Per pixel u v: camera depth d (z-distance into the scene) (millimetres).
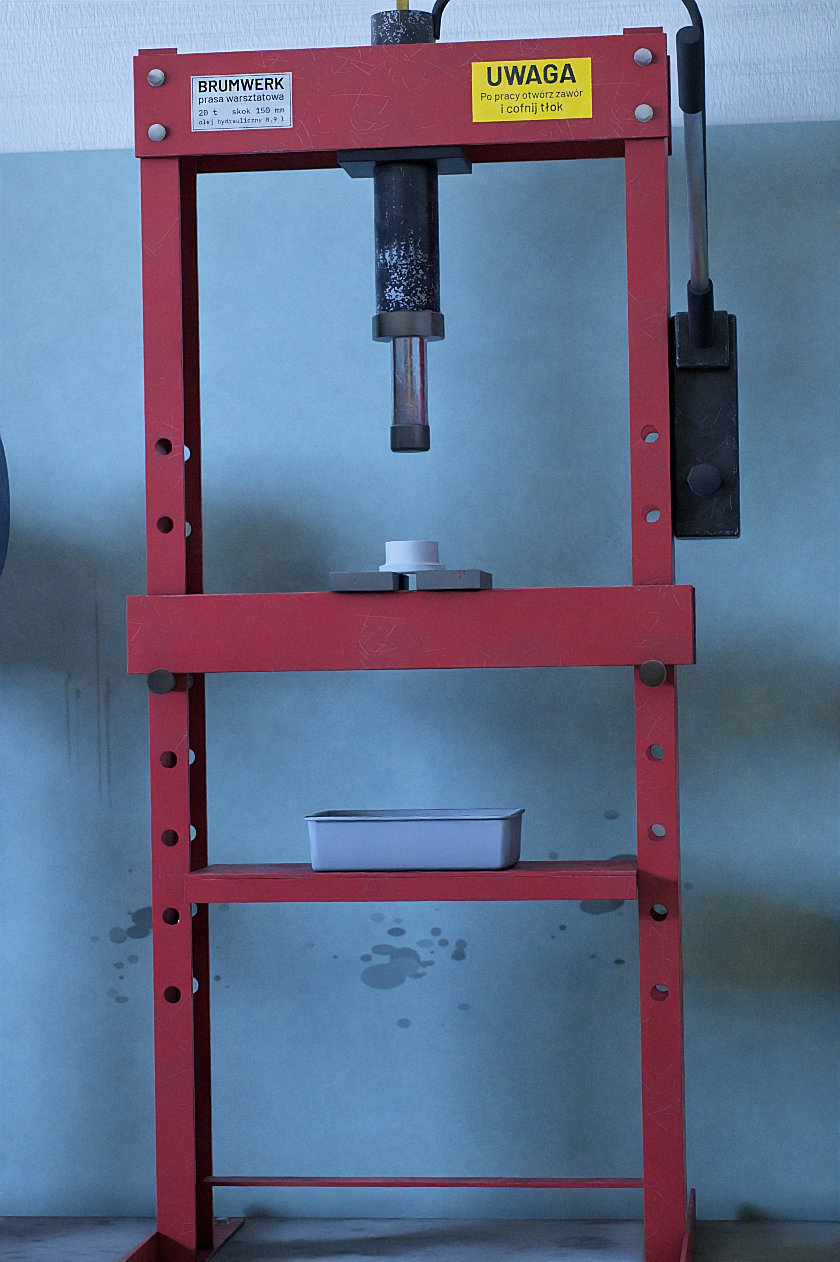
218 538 4042
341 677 4019
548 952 3981
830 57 3951
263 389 4036
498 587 3994
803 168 3950
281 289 4035
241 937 4032
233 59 3670
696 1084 3954
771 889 3945
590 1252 3743
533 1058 3982
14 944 4071
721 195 3963
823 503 3942
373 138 3647
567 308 3986
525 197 3995
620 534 3975
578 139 3617
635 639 3599
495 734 3992
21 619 4075
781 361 3951
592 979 3973
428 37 3688
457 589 3628
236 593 4038
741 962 3949
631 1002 3966
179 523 3682
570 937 3977
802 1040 3938
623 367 3976
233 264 4043
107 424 4063
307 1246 3814
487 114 3630
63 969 4062
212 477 4044
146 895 4049
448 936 3997
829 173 3945
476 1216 3989
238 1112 4030
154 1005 3680
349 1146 4011
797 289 3949
